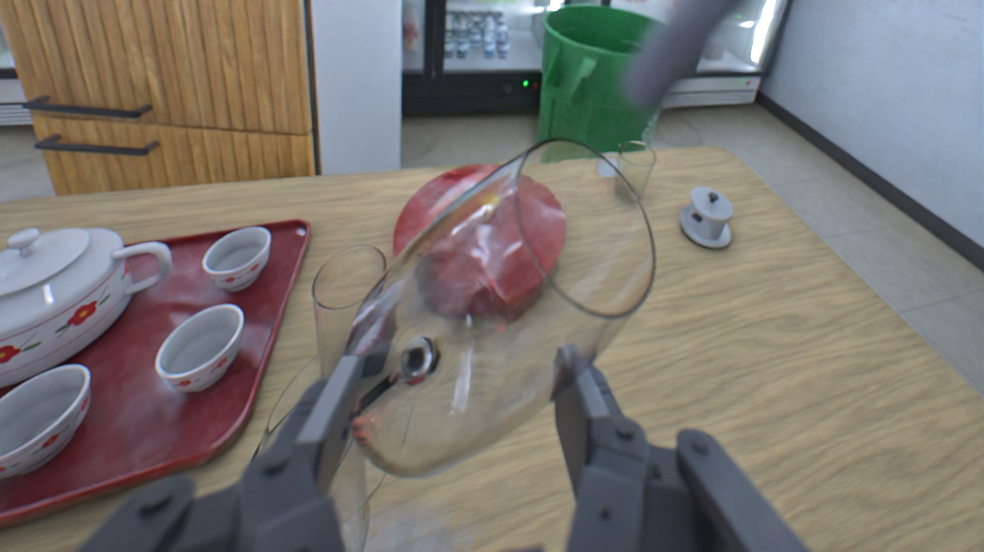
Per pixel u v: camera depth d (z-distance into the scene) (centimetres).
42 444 32.6
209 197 62.7
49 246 41.2
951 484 40.7
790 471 40.1
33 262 39.6
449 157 180.9
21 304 37.7
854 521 37.2
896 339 54.7
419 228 55.0
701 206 66.3
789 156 217.0
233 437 36.5
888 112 192.7
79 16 70.8
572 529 6.7
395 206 65.7
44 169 146.2
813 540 35.8
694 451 9.2
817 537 36.0
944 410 47.1
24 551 30.1
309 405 10.3
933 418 46.2
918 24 182.1
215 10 72.0
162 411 38.1
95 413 37.4
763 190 81.5
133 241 54.3
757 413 44.4
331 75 87.9
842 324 55.8
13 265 39.0
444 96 201.3
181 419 37.7
